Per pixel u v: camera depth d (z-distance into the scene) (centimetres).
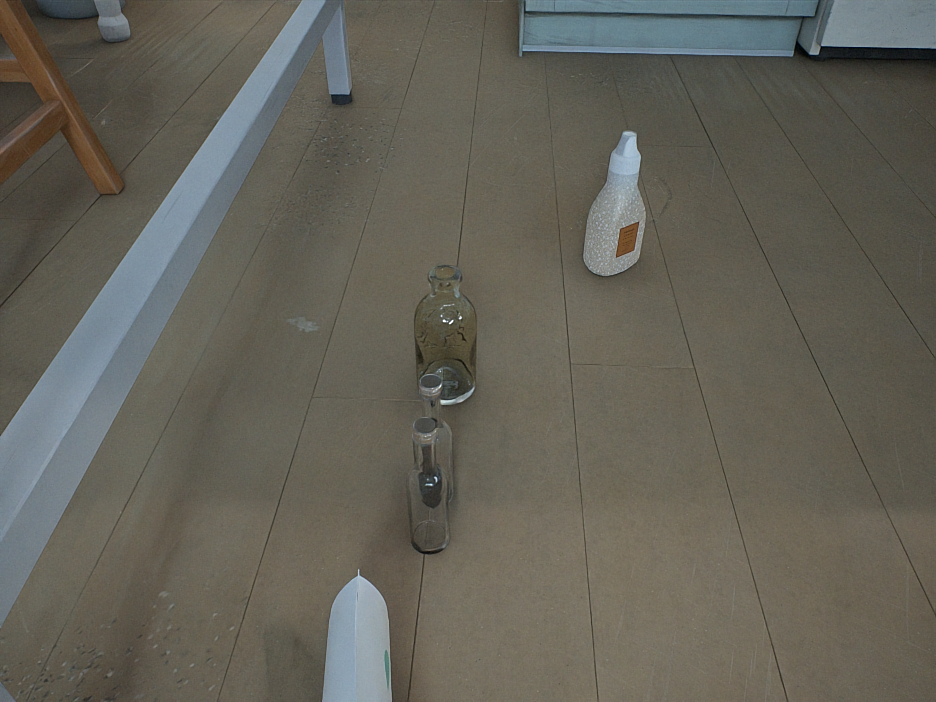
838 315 91.6
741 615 60.3
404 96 146.0
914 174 121.2
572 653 57.7
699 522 67.4
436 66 159.3
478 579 62.7
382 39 173.2
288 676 56.2
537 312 91.7
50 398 47.7
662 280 97.2
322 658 57.3
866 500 69.4
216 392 80.3
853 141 131.0
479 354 85.4
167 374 82.5
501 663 57.0
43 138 99.1
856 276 98.2
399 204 112.5
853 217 110.3
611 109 141.6
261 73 93.3
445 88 149.4
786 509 68.5
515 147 128.3
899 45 151.8
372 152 126.5
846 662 57.3
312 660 57.2
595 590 61.9
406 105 142.5
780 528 66.9
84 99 144.0
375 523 67.1
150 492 69.7
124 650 57.7
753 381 82.1
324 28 118.1
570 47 166.5
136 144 128.5
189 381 81.7
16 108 140.5
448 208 111.7
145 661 57.0
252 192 115.2
